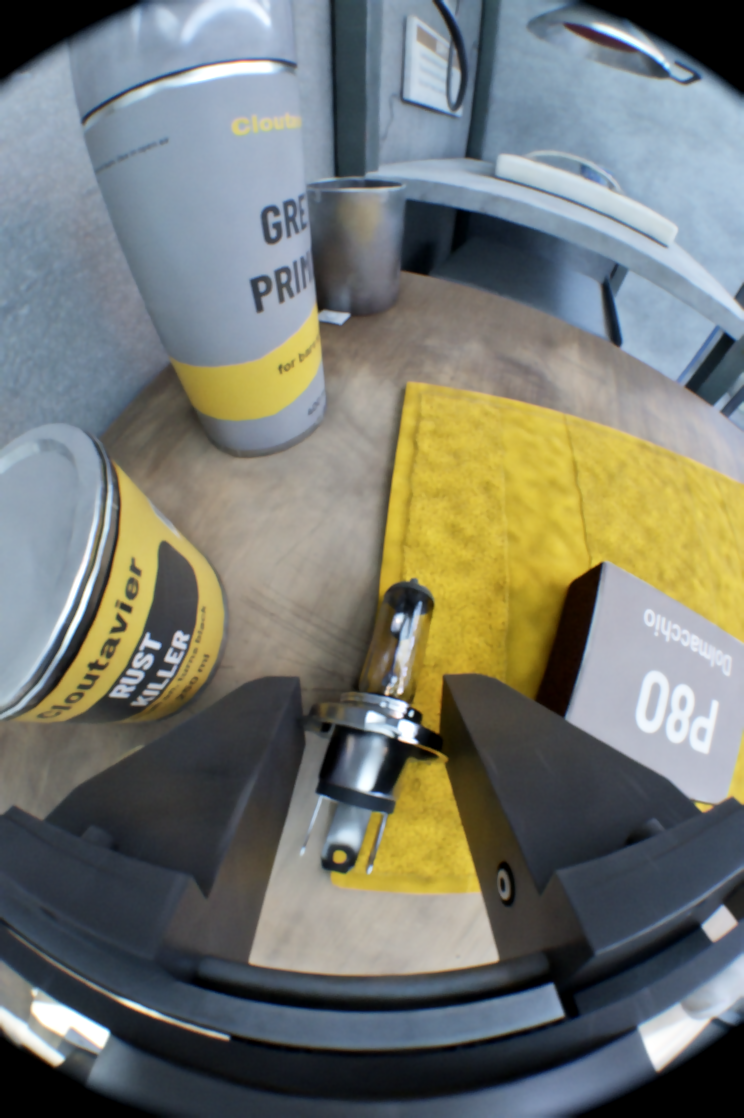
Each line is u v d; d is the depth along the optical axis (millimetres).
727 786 67
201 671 108
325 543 139
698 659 88
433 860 90
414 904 85
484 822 51
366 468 154
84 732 106
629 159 275
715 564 131
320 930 80
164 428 166
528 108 274
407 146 264
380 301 198
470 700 81
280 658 122
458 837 93
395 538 136
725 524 141
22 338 93
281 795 68
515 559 132
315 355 130
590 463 153
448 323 204
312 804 102
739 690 82
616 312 390
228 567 135
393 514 140
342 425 164
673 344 639
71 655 51
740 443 180
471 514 140
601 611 96
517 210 191
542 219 188
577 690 88
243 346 101
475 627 122
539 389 179
